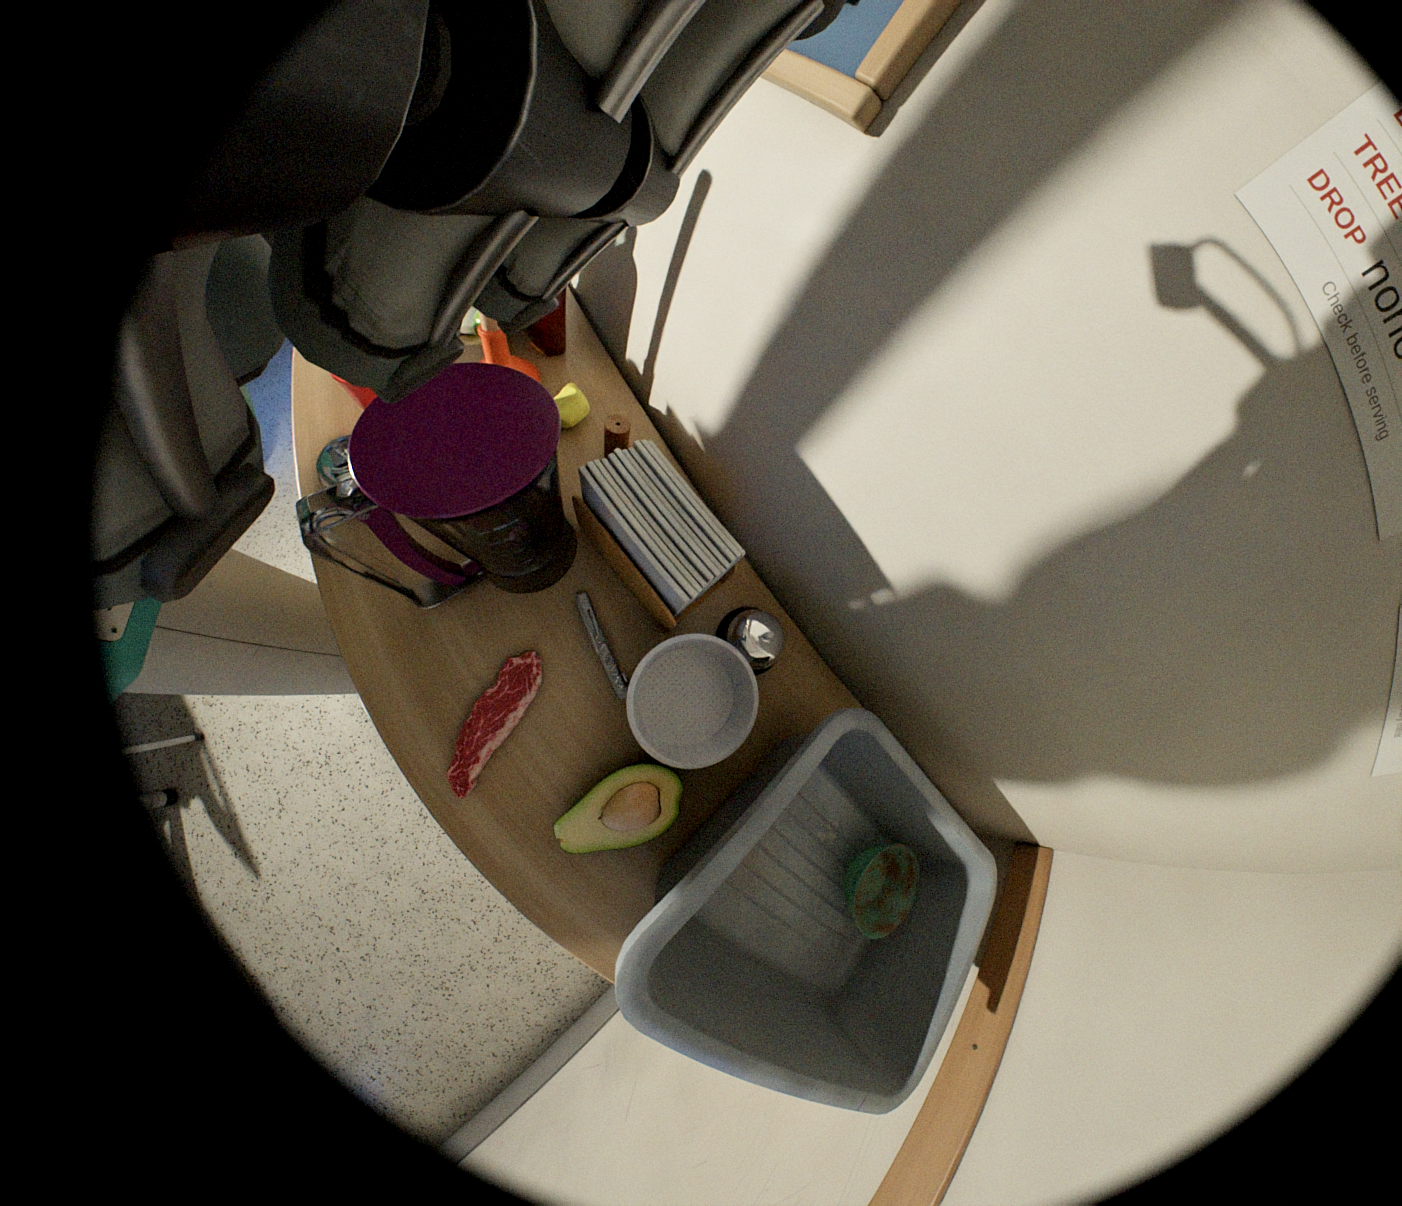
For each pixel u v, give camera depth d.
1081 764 0.230
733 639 0.313
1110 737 0.198
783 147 0.143
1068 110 0.063
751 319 0.240
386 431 0.086
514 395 0.138
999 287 0.131
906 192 0.128
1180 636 0.138
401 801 0.322
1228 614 0.113
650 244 0.261
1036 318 0.128
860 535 0.283
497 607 0.215
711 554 0.259
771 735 0.320
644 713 0.254
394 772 0.340
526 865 0.138
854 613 0.341
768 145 0.147
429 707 0.148
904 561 0.265
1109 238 0.087
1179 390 0.099
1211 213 0.054
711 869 0.138
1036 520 0.180
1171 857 0.184
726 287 0.237
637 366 0.389
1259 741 0.107
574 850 0.153
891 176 0.126
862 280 0.173
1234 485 0.095
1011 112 0.076
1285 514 0.079
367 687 0.120
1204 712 0.136
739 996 0.120
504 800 0.154
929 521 0.232
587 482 0.216
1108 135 0.061
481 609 0.205
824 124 0.122
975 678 0.273
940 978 0.168
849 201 0.147
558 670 0.228
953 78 0.077
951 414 0.185
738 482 0.361
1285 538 0.081
